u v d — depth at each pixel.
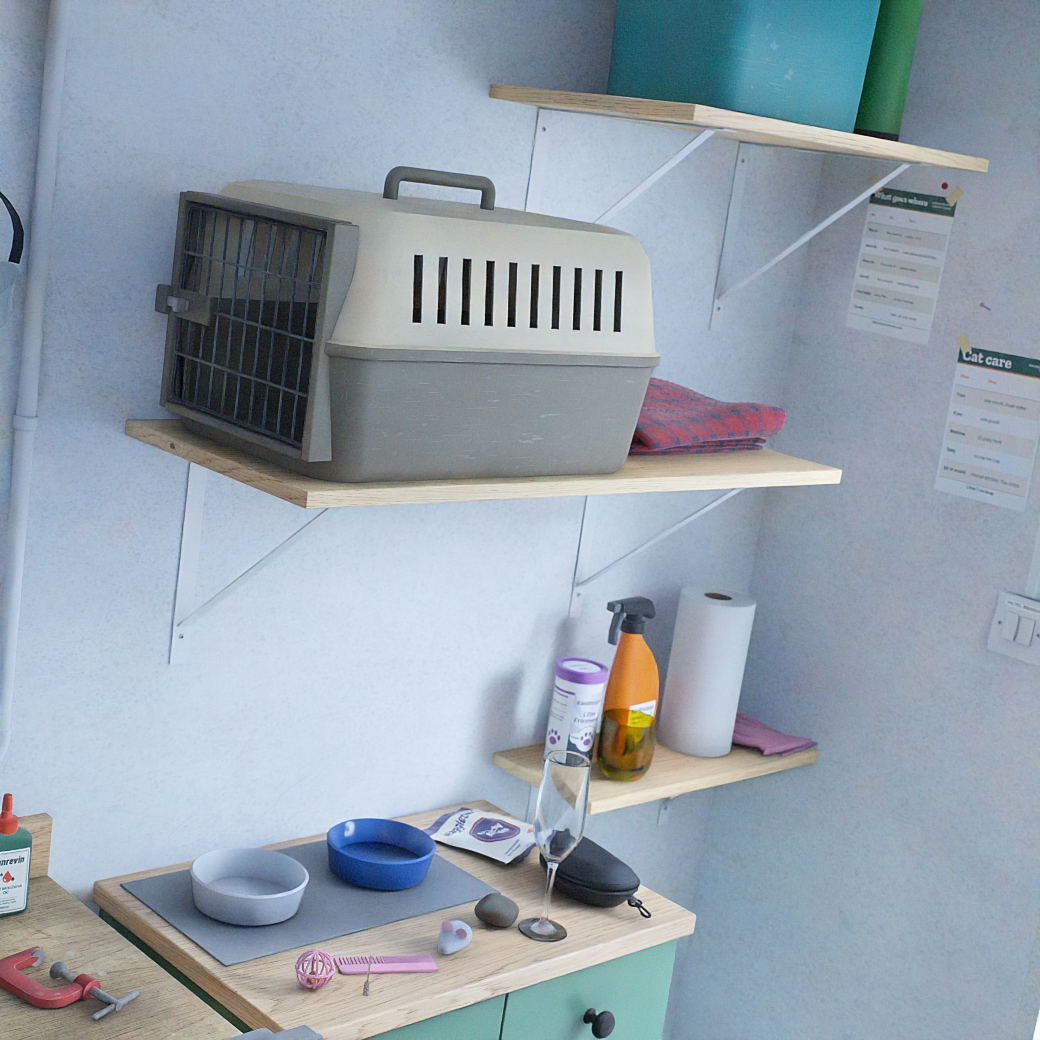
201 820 2.081
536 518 2.350
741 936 2.761
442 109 2.065
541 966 1.929
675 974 2.845
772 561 2.684
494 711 2.388
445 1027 1.861
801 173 2.556
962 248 2.416
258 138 1.899
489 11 2.077
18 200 1.725
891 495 2.519
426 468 1.752
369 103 1.989
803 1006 2.676
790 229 2.571
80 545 1.872
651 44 2.015
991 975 2.430
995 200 2.375
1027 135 2.336
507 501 2.304
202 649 2.019
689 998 2.848
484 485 1.791
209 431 1.810
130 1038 1.615
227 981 1.787
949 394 2.441
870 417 2.540
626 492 1.946
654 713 2.469
